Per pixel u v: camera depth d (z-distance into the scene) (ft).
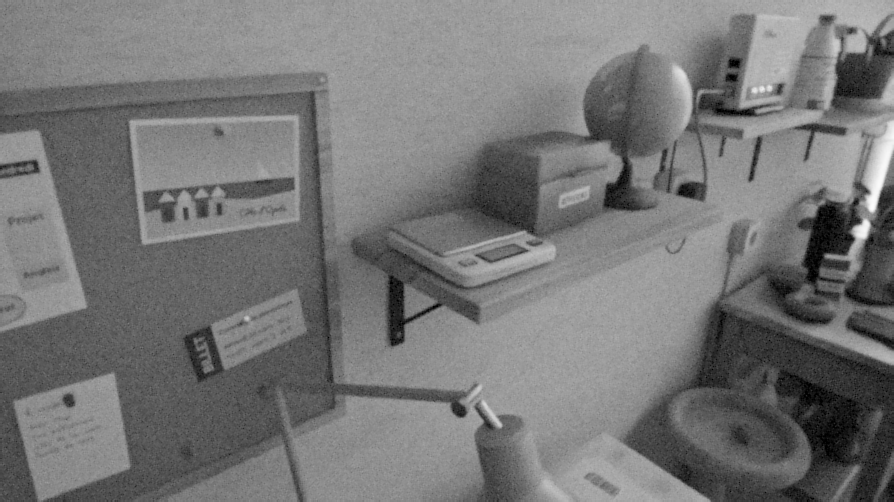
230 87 1.627
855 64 4.216
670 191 3.360
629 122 2.256
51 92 1.359
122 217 1.561
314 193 1.924
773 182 4.693
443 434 2.845
